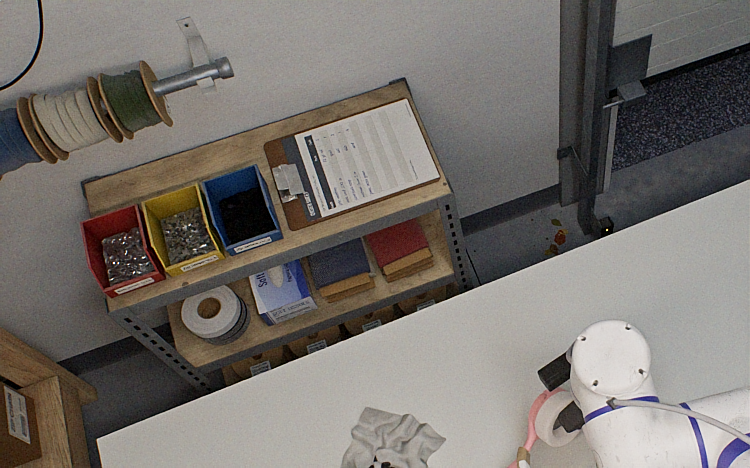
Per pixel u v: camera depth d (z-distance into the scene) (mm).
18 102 1380
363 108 1770
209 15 1495
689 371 1577
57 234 1822
